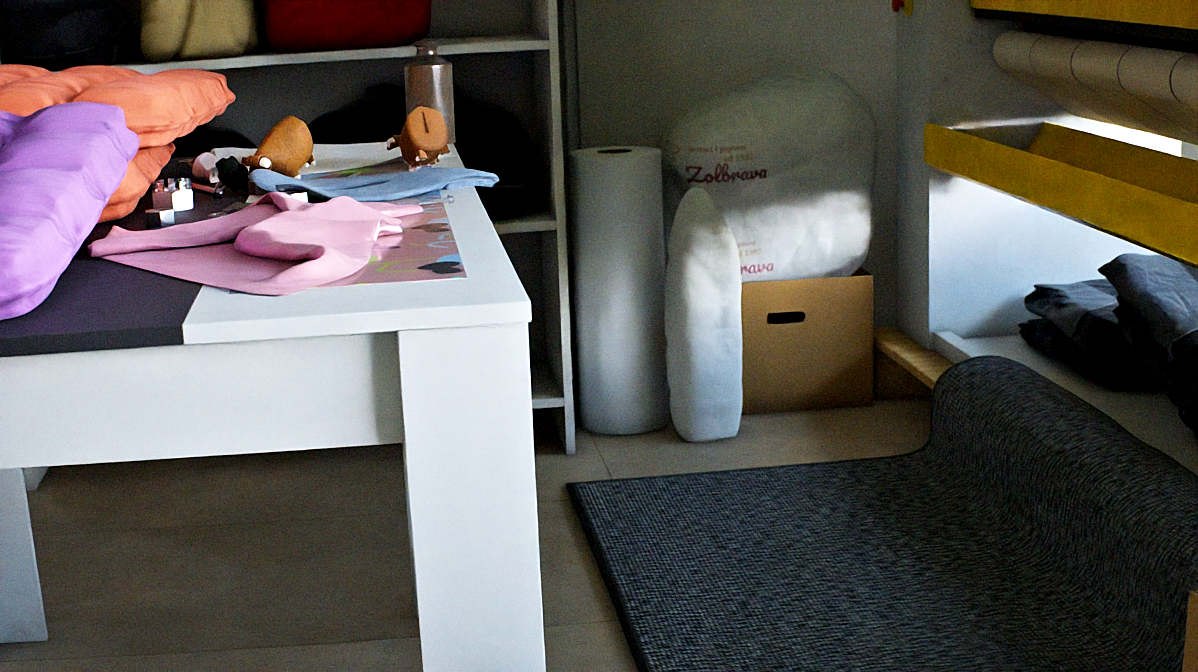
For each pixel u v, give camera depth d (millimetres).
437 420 1268
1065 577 2552
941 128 3334
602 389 3513
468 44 3182
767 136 3472
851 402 3668
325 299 1291
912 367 3427
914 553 2748
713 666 2335
